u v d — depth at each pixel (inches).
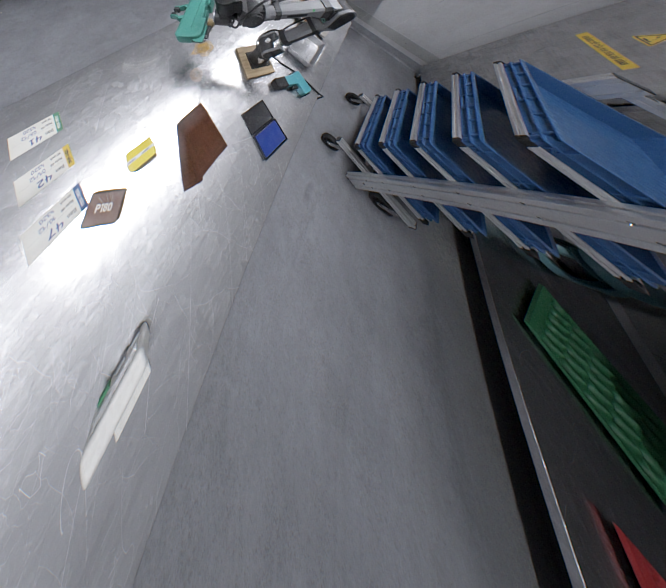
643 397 36.79
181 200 17.28
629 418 34.08
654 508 30.67
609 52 47.15
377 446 30.28
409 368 35.11
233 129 22.46
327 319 35.32
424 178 37.08
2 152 16.47
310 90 27.84
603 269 39.88
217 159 20.04
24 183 15.63
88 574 9.93
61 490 10.49
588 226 24.35
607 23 51.50
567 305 41.31
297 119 25.65
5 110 18.25
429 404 33.73
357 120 64.31
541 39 58.91
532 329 36.59
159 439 11.53
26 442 10.81
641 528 29.42
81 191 16.06
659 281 24.01
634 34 46.87
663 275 24.30
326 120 60.92
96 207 15.22
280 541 25.44
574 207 24.50
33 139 17.37
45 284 13.23
